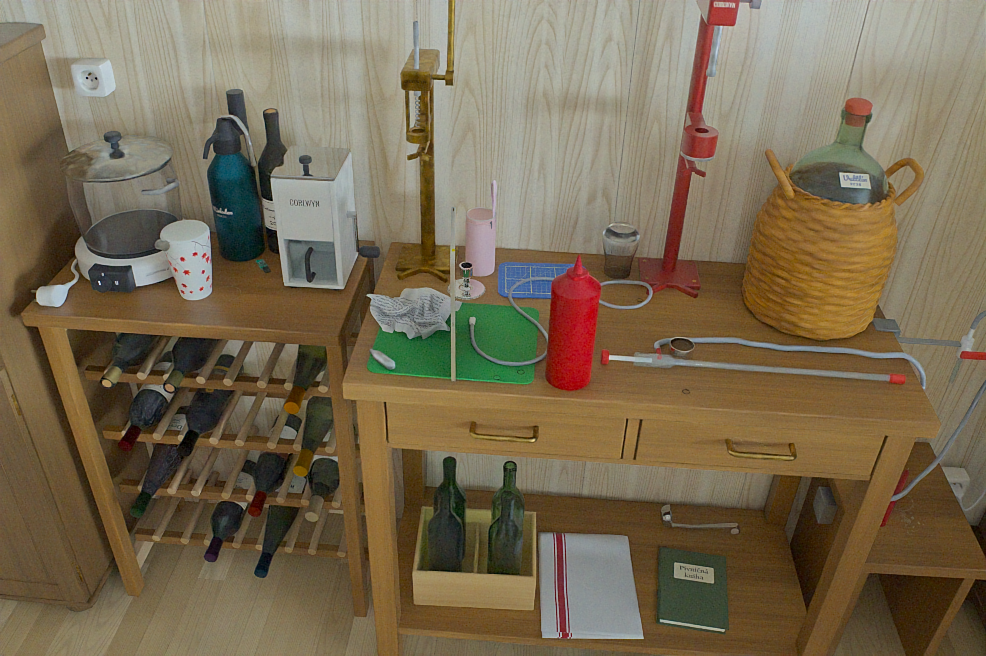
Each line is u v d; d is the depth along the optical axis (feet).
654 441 4.972
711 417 4.706
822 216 4.849
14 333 5.398
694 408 4.682
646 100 5.406
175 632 6.668
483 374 4.853
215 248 5.960
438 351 5.021
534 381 4.830
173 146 5.830
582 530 7.001
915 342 5.403
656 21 5.128
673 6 5.071
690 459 5.029
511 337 5.155
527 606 6.318
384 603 5.988
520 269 5.812
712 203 5.768
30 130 5.418
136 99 5.656
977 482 6.980
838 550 5.445
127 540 6.665
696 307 5.499
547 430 4.985
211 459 6.825
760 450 4.950
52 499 5.974
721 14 4.465
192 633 6.667
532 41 5.253
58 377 5.651
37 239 5.586
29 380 5.598
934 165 5.492
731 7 4.441
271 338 5.207
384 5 5.196
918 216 5.701
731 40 5.155
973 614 6.979
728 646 6.123
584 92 5.408
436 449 5.149
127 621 6.734
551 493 7.404
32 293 5.570
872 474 4.994
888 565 5.733
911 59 5.129
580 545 6.815
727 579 6.620
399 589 6.119
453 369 4.698
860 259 4.875
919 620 6.462
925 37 5.049
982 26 4.985
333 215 5.221
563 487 7.353
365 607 6.771
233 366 5.998
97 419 6.543
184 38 5.400
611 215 5.877
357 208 5.994
